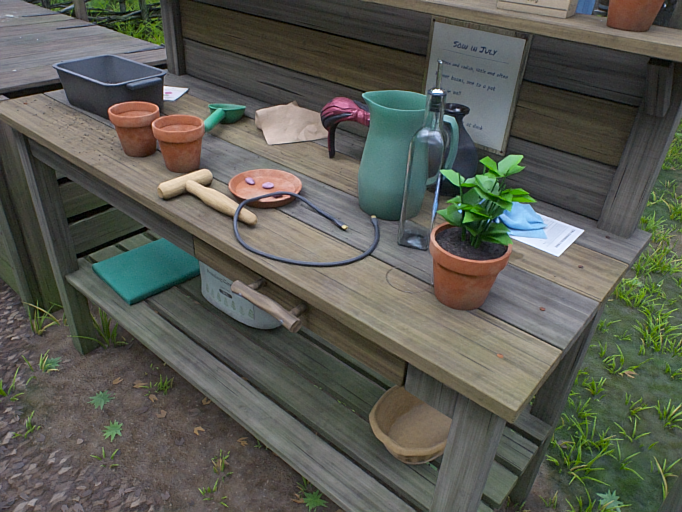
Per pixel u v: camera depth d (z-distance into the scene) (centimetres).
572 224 106.2
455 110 108.4
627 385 190.8
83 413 167.8
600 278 91.0
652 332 215.9
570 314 82.4
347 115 116.6
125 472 151.9
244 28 150.0
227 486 150.0
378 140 96.8
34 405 169.3
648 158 94.9
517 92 107.4
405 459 119.9
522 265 93.0
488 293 85.7
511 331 78.3
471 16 91.0
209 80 168.8
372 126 97.3
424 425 128.8
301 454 121.2
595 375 194.1
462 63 112.4
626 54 93.1
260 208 104.5
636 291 238.6
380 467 119.5
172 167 114.7
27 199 181.7
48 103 146.4
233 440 162.6
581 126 102.4
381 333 76.6
